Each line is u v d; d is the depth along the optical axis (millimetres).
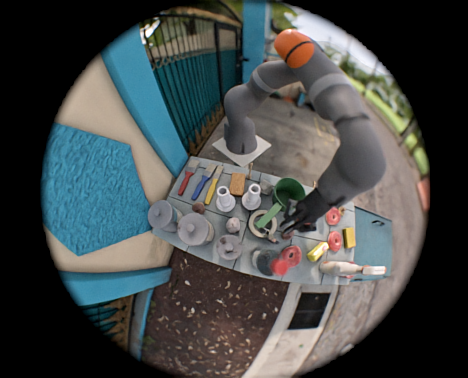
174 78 703
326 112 193
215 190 561
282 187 530
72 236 130
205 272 742
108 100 170
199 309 613
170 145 479
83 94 86
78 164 142
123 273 335
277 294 660
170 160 513
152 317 529
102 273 231
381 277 299
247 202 489
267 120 2068
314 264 406
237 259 434
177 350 391
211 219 504
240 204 531
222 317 589
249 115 2141
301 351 438
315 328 576
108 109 186
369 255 386
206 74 1050
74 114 90
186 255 793
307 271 396
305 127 2024
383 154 110
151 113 315
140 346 311
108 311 264
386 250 368
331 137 1944
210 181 581
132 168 340
